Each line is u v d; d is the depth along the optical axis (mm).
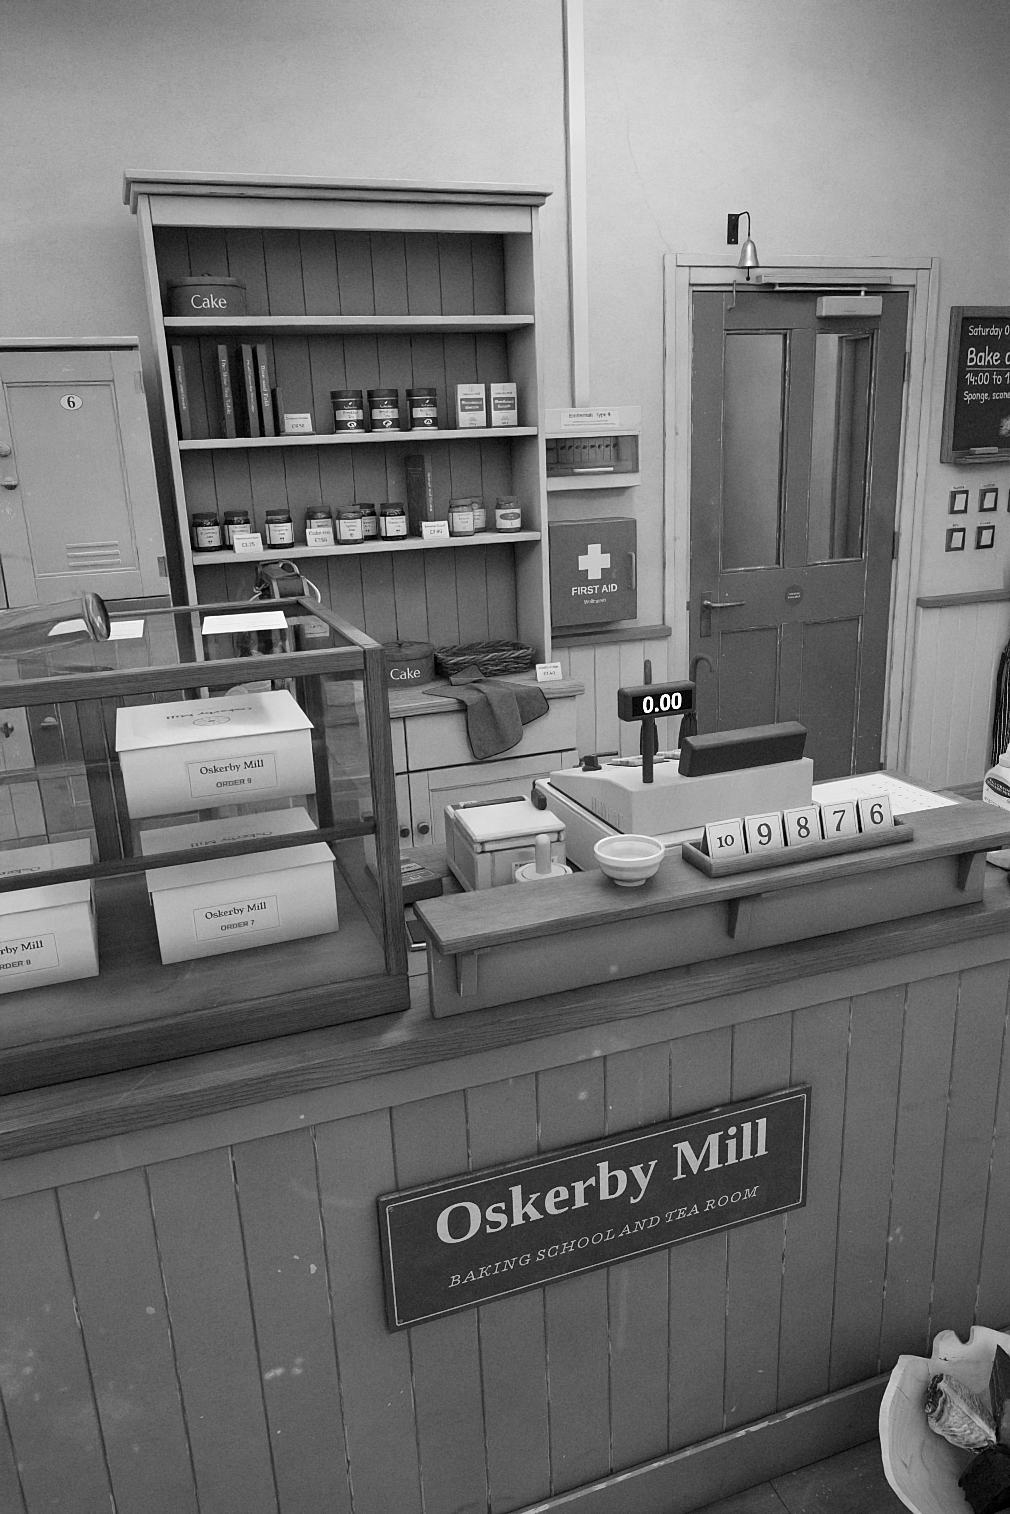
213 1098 1166
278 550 2935
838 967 1422
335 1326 1334
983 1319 1764
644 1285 1491
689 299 3467
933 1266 1691
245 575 3132
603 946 1327
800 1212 1557
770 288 3551
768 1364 1617
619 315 3403
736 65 3325
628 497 3571
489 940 1171
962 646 4147
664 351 3473
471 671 3179
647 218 3354
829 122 3474
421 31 3004
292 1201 1267
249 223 2689
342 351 3064
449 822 1668
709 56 3290
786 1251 1568
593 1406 1517
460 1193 1331
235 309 2773
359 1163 1285
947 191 3679
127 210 2875
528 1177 1360
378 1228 1318
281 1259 1282
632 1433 1557
